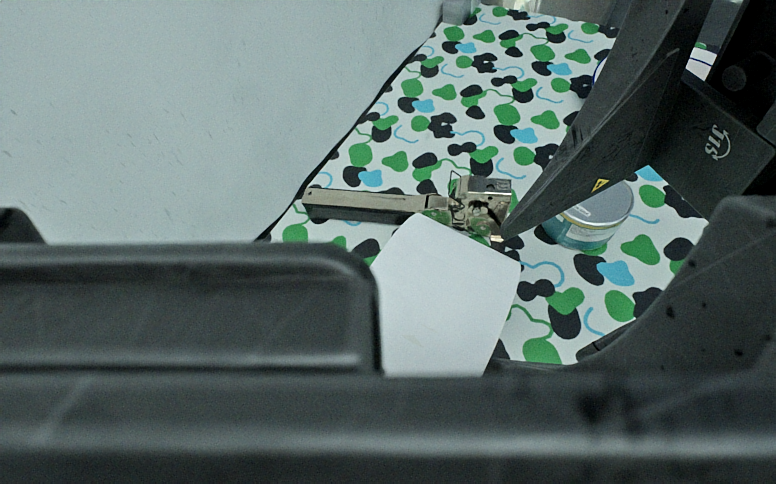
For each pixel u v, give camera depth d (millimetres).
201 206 372
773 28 123
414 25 588
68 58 236
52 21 222
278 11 355
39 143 236
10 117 219
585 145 147
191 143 331
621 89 134
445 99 552
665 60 126
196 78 306
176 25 277
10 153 224
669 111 153
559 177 159
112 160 281
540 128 503
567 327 366
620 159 166
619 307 370
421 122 532
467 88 559
